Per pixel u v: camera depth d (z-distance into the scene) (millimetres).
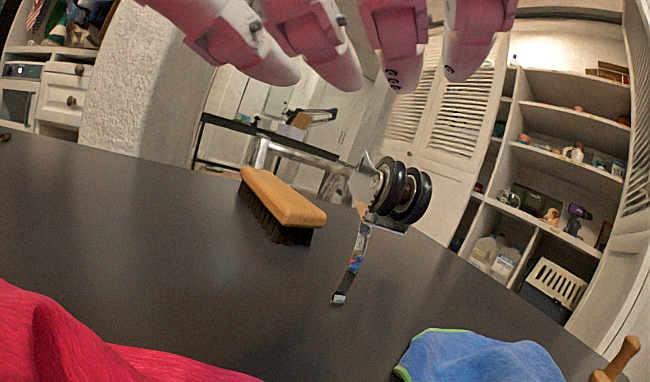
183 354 66
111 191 148
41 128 272
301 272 168
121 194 153
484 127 913
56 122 292
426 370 91
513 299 246
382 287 186
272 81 65
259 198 223
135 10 203
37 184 82
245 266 147
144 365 50
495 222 1260
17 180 63
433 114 1211
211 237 163
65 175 120
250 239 187
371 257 245
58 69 236
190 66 476
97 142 261
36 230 57
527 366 72
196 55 486
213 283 117
